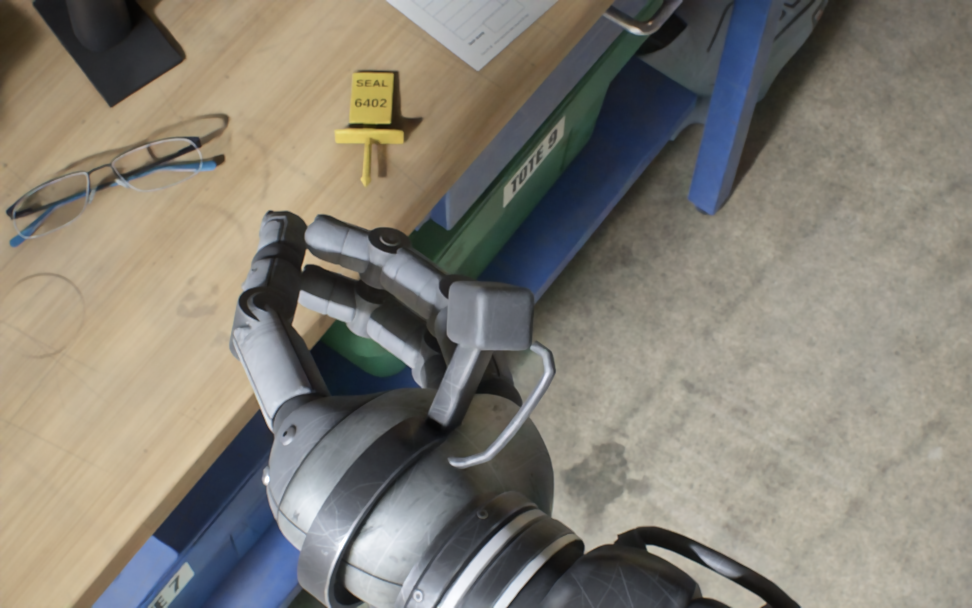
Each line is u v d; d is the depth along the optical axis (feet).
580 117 5.249
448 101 3.290
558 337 6.372
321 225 1.876
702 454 6.182
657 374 6.314
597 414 6.243
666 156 6.709
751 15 5.280
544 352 1.507
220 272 3.128
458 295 1.529
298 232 1.915
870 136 6.767
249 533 5.141
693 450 6.189
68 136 3.248
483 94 3.298
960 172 6.705
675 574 1.503
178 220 3.172
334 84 3.304
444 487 1.552
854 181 6.677
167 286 3.114
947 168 6.712
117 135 3.250
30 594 2.859
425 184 3.211
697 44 6.317
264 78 3.308
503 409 1.673
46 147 3.237
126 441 2.984
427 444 1.565
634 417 6.240
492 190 4.892
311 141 3.248
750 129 6.770
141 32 3.337
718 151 6.103
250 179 3.211
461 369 1.550
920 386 6.307
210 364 3.049
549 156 5.539
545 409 6.249
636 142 6.016
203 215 3.177
